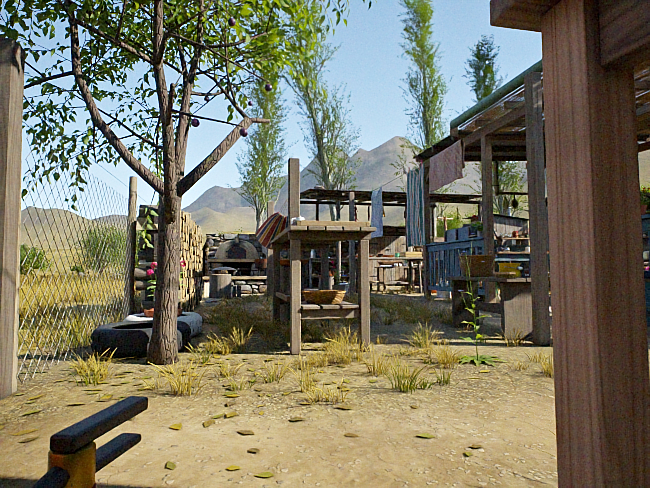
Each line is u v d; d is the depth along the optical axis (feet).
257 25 11.207
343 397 5.403
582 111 1.273
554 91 1.385
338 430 4.293
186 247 13.321
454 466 3.497
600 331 1.220
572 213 1.307
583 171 1.268
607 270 1.238
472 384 5.985
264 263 30.167
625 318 1.241
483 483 3.218
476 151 23.513
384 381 6.167
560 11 1.363
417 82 54.870
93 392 5.636
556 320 1.368
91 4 8.463
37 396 5.465
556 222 1.372
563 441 1.335
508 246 25.782
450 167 12.957
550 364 6.468
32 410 4.954
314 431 4.270
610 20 1.238
